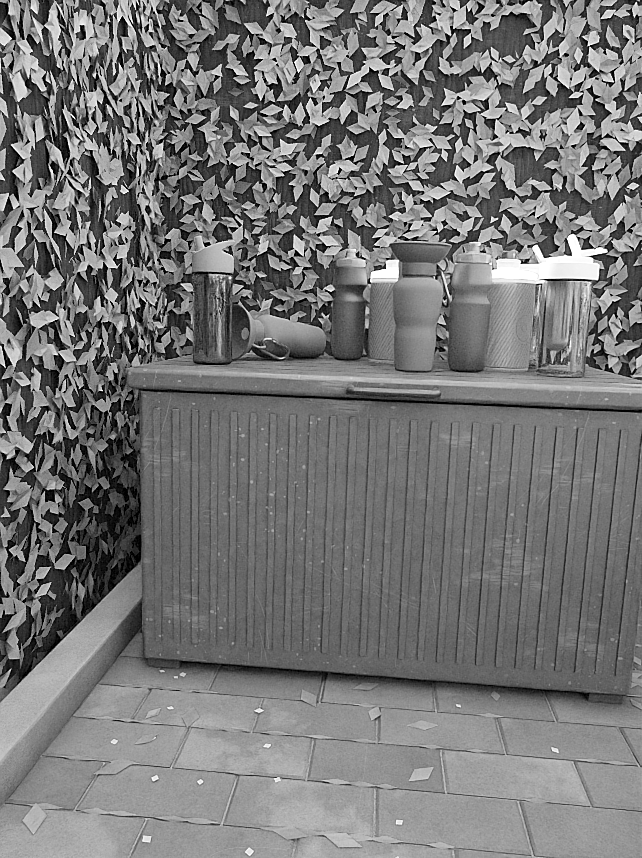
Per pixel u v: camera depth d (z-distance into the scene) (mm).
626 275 1705
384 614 1206
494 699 1210
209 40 1709
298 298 1789
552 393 1105
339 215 1752
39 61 1158
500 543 1169
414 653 1216
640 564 1153
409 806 940
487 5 1624
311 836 881
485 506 1161
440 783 988
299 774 997
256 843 866
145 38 1586
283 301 1801
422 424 1148
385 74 1687
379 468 1167
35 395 1195
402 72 1683
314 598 1217
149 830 882
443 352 1776
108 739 1063
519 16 1638
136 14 1561
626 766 1040
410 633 1211
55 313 1256
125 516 1634
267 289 1800
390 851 861
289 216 1764
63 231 1245
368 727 1116
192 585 1231
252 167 1744
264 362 1369
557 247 1716
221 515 1208
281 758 1032
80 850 846
